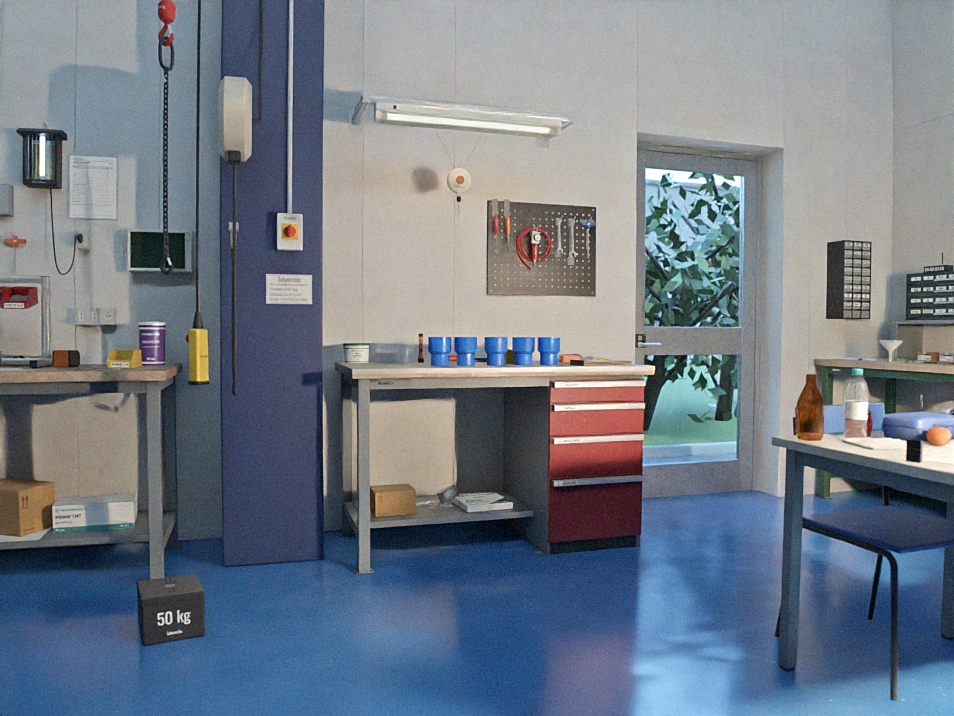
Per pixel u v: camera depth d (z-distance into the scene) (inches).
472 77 158.21
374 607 110.47
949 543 82.75
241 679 86.55
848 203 188.74
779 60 181.07
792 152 183.05
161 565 117.28
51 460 136.89
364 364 139.53
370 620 105.40
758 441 192.60
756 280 190.62
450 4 156.21
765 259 189.57
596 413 137.91
